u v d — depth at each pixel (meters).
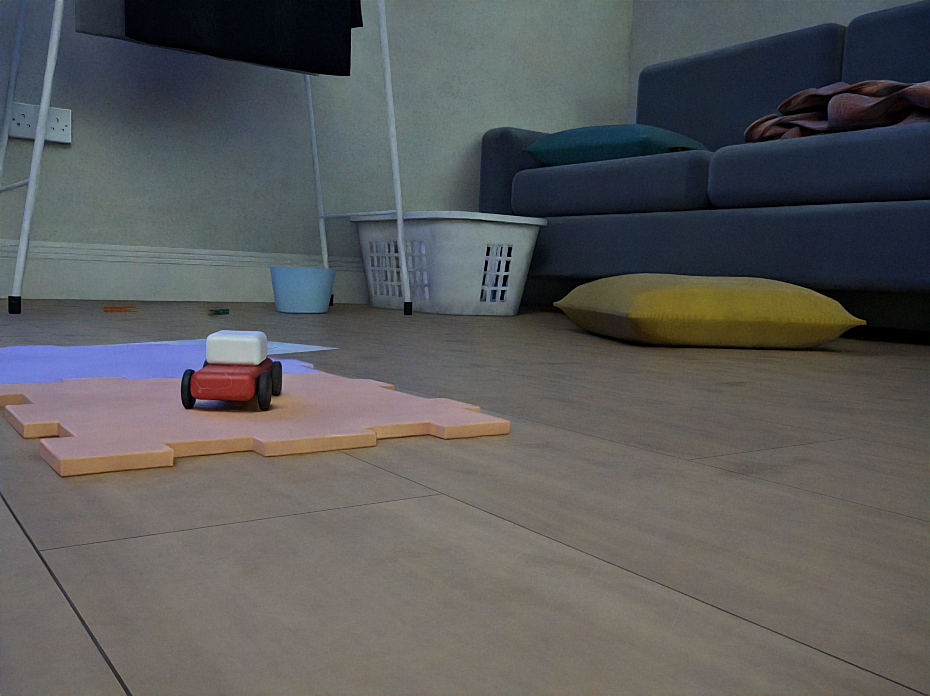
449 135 2.970
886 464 0.570
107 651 0.254
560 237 2.499
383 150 2.828
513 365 1.091
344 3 1.998
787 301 1.493
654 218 2.211
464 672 0.249
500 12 3.045
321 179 2.711
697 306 1.455
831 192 1.816
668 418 0.721
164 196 2.441
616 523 0.406
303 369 0.874
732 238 2.016
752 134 2.118
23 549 0.339
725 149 2.039
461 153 3.006
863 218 1.758
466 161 3.021
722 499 0.459
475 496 0.444
